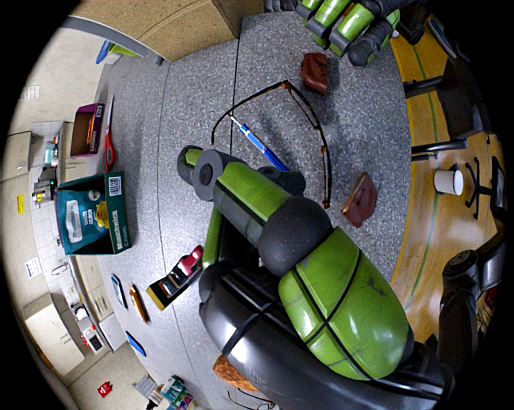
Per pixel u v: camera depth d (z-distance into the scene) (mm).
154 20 93
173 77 207
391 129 139
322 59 133
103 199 257
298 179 89
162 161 238
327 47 100
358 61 66
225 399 359
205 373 335
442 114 515
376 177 158
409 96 377
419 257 830
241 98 187
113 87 262
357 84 142
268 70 170
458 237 611
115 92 260
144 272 306
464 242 563
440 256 734
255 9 206
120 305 420
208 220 230
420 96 593
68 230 168
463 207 551
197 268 203
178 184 235
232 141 201
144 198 264
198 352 312
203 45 177
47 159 616
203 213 230
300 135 177
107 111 279
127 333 462
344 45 72
